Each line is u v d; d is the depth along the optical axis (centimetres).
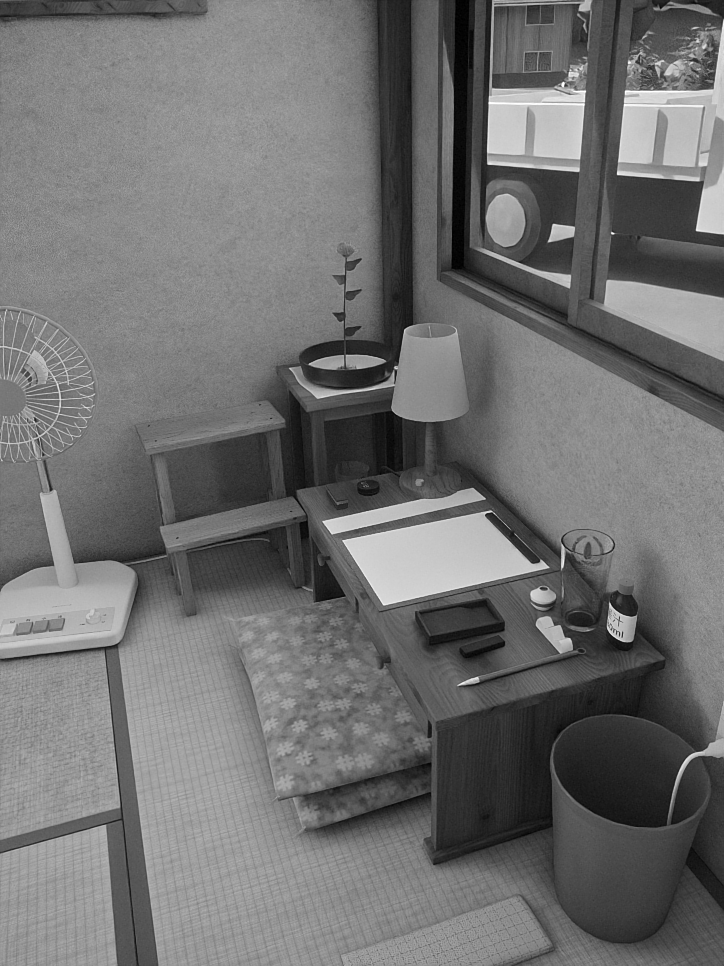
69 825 148.6
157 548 229.9
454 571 157.4
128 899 134.9
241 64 186.8
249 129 193.0
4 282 189.6
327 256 211.4
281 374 210.8
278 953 126.0
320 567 195.3
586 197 140.9
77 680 183.9
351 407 197.9
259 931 129.2
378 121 201.6
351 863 139.7
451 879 136.3
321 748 149.6
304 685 164.5
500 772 136.1
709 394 120.2
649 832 111.5
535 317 159.3
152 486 221.8
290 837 144.8
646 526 136.7
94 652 192.6
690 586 128.5
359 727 153.7
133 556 228.5
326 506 182.7
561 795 118.5
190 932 129.5
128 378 207.8
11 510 212.1
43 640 190.4
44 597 205.9
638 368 131.8
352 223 209.9
